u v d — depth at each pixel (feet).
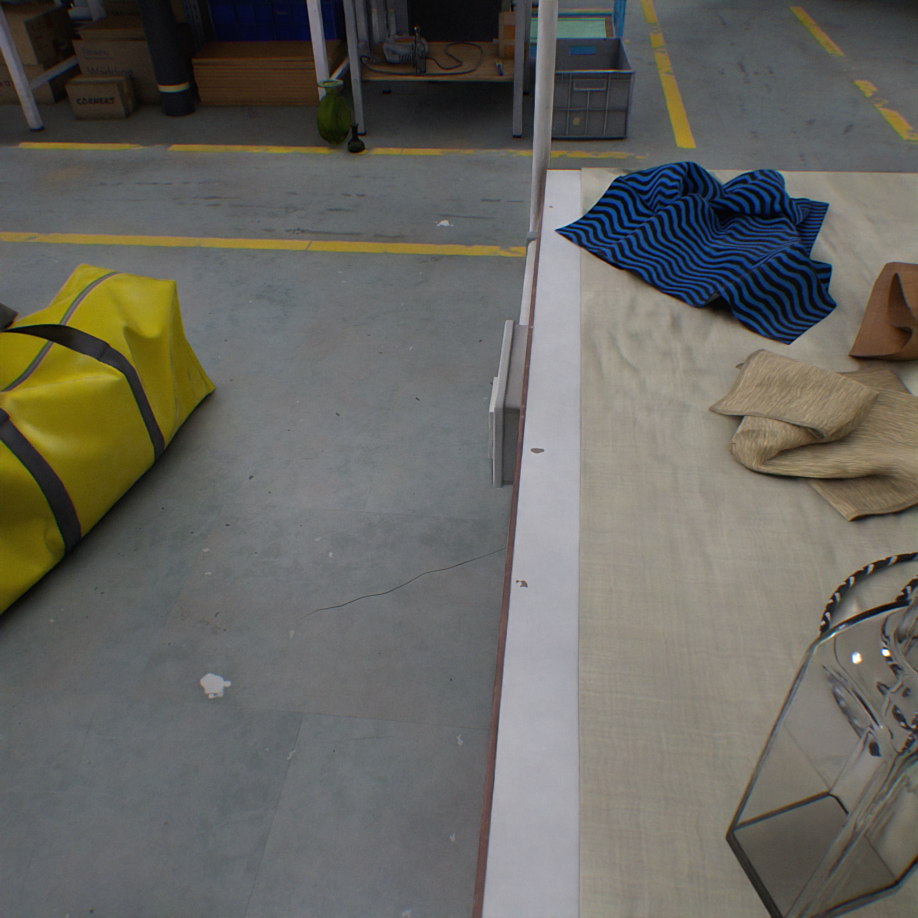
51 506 4.589
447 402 6.017
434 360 6.452
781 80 11.911
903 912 0.999
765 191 2.412
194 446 5.693
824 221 2.502
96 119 11.323
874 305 2.096
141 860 3.515
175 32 10.768
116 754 3.902
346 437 5.728
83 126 11.104
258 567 4.804
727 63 12.658
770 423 1.644
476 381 6.216
